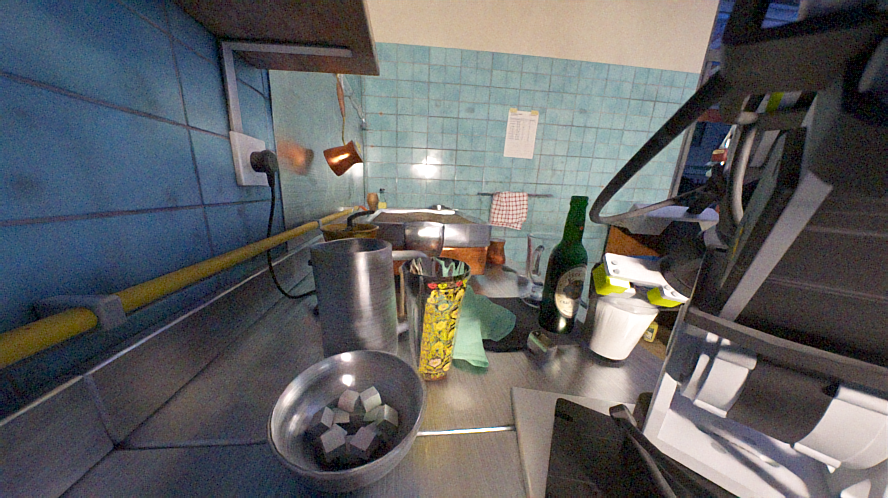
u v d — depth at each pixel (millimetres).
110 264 222
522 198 1689
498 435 233
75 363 196
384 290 293
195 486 184
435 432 236
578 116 1658
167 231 277
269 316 435
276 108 506
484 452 217
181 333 273
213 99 342
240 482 188
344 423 220
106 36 215
